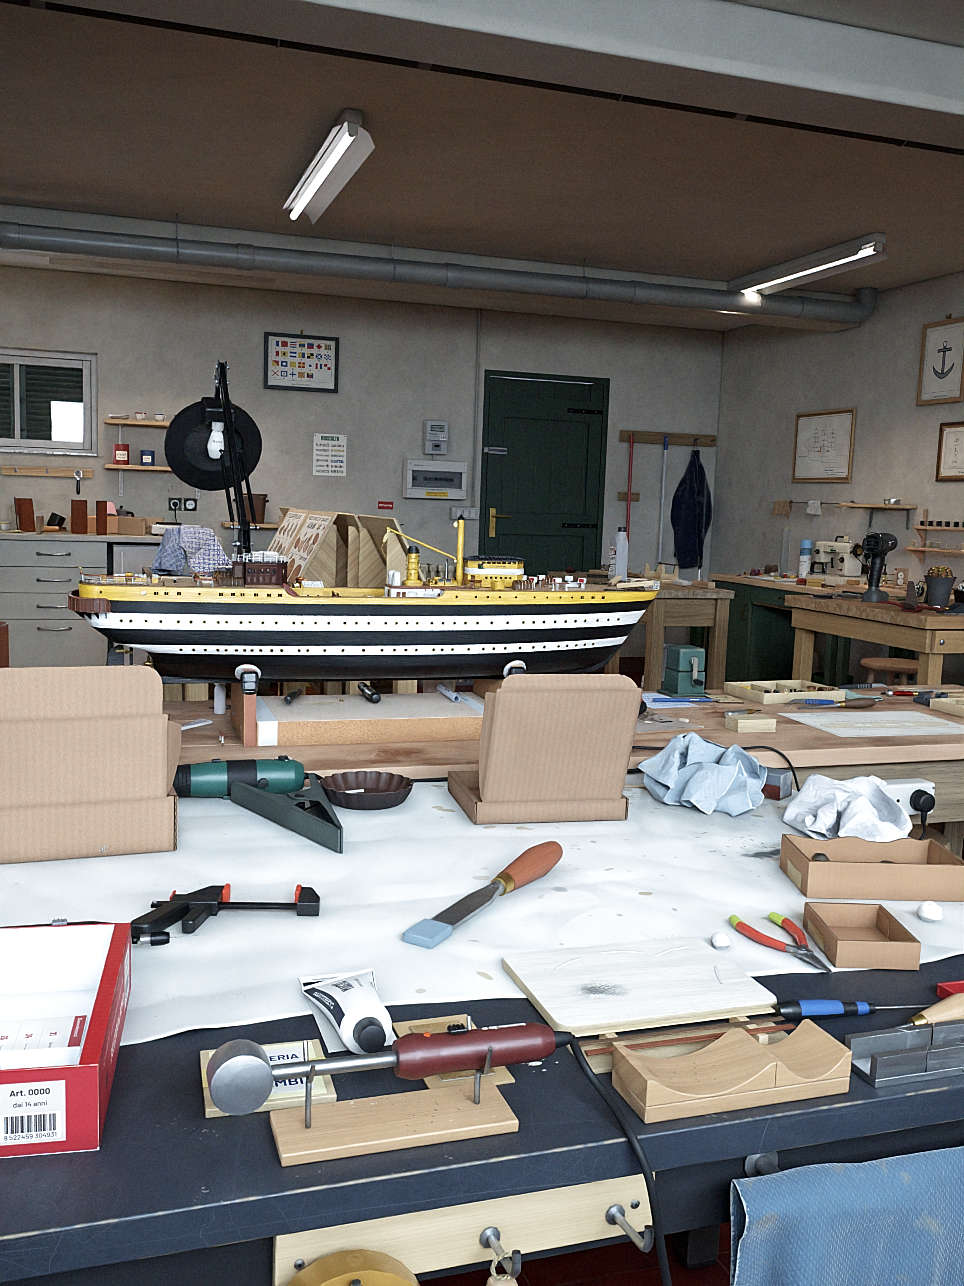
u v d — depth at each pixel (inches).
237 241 209.97
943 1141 34.09
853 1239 30.40
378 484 284.75
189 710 76.81
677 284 238.65
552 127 147.37
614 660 242.49
